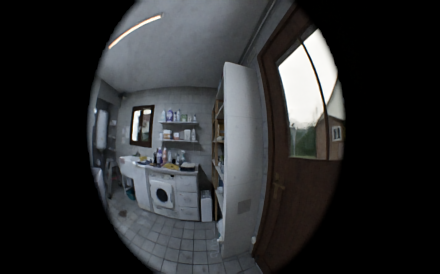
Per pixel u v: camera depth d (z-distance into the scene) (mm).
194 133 1822
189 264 396
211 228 1059
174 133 1744
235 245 575
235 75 764
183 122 1706
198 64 1387
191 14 564
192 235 869
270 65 586
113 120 1375
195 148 1928
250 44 827
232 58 1253
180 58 1195
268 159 642
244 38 869
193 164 1438
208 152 1971
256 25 642
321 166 177
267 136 691
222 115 1251
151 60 1039
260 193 689
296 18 162
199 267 382
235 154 682
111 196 571
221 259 511
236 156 682
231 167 665
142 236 464
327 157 148
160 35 698
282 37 365
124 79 1107
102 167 885
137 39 556
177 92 1978
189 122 1728
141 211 912
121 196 866
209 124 2042
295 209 281
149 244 421
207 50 1111
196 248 654
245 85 772
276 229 371
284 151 483
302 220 193
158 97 1872
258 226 592
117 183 1129
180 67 1398
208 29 782
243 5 453
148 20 398
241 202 647
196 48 1058
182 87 2014
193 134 1813
